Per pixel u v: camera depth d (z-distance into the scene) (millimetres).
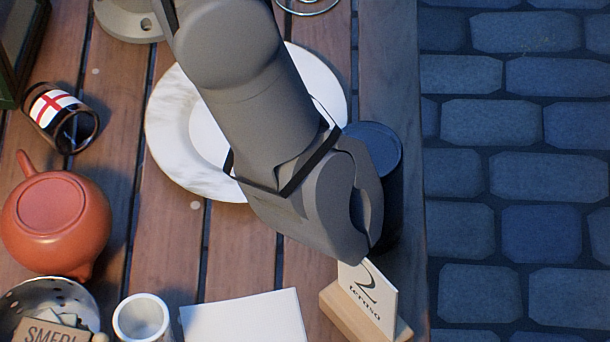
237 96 735
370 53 1142
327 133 802
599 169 1924
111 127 1096
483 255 1840
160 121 1081
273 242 1027
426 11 2110
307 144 785
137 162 1081
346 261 861
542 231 1859
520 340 1758
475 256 1838
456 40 2074
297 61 1118
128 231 1038
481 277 1815
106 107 1109
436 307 1795
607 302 1790
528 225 1865
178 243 1028
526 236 1854
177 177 1046
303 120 775
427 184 1908
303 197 804
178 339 977
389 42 1149
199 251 1024
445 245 1847
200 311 986
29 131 1094
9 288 1005
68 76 1129
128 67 1135
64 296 977
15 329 959
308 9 1173
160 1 717
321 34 1155
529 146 1956
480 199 1900
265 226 1036
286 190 788
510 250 1842
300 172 787
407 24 1161
